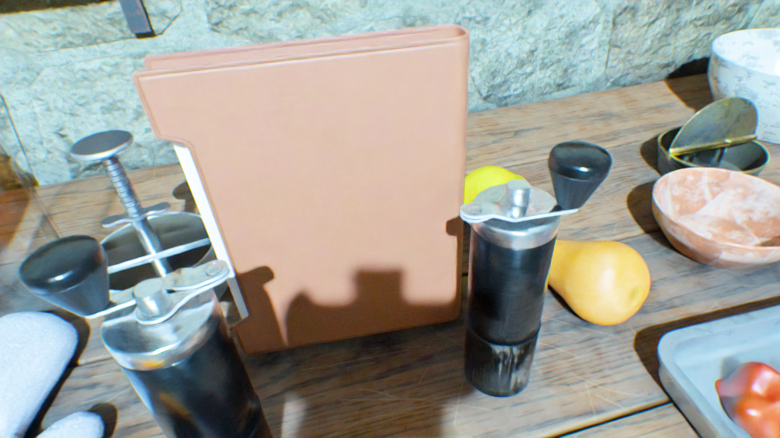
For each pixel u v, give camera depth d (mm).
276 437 334
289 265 341
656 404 342
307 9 600
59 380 382
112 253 423
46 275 191
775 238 448
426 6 637
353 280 361
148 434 341
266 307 362
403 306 387
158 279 219
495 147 643
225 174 290
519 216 257
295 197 308
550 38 709
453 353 382
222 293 448
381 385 363
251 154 285
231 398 247
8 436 318
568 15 696
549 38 709
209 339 223
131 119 618
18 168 617
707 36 777
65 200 595
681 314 401
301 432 336
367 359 382
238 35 596
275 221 317
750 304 406
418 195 324
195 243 430
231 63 253
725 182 490
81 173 642
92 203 586
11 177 621
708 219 491
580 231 495
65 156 622
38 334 378
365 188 314
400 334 400
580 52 736
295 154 290
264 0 581
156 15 559
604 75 774
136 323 217
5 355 361
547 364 369
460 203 337
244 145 281
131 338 211
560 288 395
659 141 559
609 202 532
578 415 335
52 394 372
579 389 351
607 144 634
